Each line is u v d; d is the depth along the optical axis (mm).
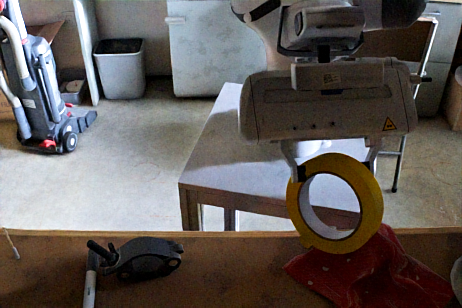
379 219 515
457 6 2164
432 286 735
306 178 525
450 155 2378
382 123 520
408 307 687
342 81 468
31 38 2083
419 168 2304
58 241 815
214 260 788
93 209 2112
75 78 2902
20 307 712
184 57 2507
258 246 809
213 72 2569
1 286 741
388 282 730
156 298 732
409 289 696
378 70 465
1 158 2378
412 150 2407
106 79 2665
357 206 924
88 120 2525
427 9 2183
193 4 2311
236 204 980
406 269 744
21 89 2169
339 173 518
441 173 2276
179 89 2638
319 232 560
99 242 815
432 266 769
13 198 2161
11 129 2563
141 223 2052
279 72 516
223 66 2544
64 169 2312
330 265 763
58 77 2839
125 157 2375
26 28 2642
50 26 2615
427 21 1650
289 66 903
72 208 2116
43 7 2610
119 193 2188
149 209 2113
